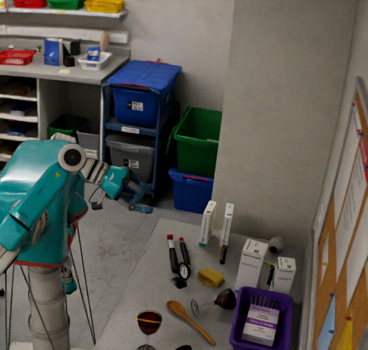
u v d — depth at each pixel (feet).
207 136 13.309
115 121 12.159
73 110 14.500
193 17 12.057
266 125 6.208
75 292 10.300
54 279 6.614
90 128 13.707
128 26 12.674
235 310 5.259
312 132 6.062
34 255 5.692
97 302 10.096
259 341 5.189
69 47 13.386
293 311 5.624
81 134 12.834
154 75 11.985
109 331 5.308
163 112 12.451
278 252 6.363
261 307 5.516
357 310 2.847
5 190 5.352
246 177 6.679
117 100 11.772
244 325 5.426
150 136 12.544
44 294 6.687
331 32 5.311
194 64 12.747
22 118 12.920
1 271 4.091
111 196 4.220
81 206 5.983
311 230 6.393
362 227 3.167
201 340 5.248
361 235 3.152
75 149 4.110
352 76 4.976
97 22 12.840
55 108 13.424
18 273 10.685
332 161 5.782
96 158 13.184
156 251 6.417
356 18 5.032
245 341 5.239
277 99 5.980
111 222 12.299
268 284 5.973
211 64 12.612
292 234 6.918
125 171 4.175
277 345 5.197
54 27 13.089
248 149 6.458
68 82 13.818
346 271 3.474
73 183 5.726
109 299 10.179
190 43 12.465
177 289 5.869
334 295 3.708
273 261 6.341
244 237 6.727
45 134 13.216
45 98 12.700
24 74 11.918
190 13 12.020
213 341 5.203
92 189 13.472
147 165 12.389
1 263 4.069
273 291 5.511
